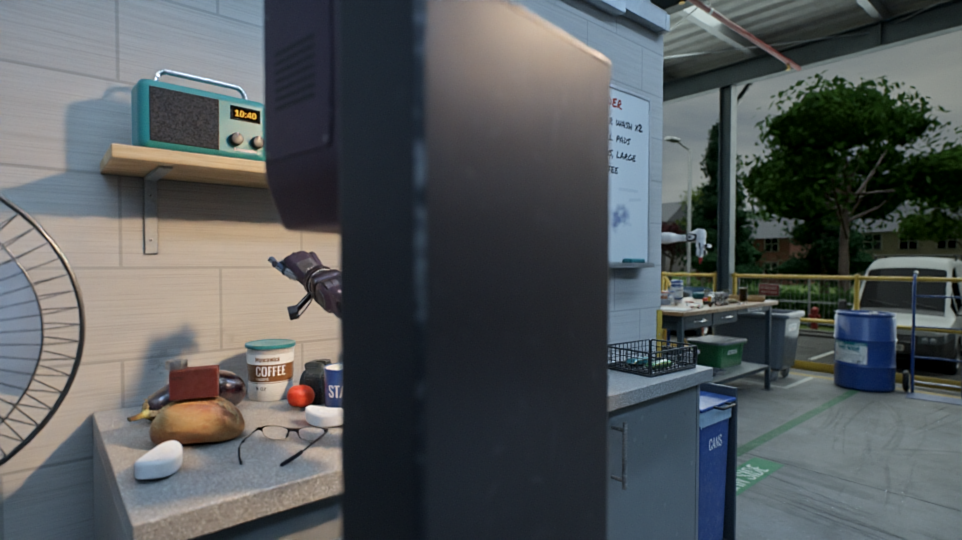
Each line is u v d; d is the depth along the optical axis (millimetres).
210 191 1251
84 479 1106
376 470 330
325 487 792
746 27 5870
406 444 310
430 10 301
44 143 1053
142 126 1029
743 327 5546
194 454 866
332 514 843
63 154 1072
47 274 1060
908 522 2464
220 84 1158
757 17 5616
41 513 1061
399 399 313
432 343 307
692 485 1603
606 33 2232
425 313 303
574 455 430
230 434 924
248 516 720
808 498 2713
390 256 317
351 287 344
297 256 1050
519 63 365
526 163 373
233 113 1141
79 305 751
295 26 444
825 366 5738
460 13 320
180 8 1203
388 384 320
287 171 463
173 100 1059
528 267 377
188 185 1221
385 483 324
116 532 772
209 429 896
